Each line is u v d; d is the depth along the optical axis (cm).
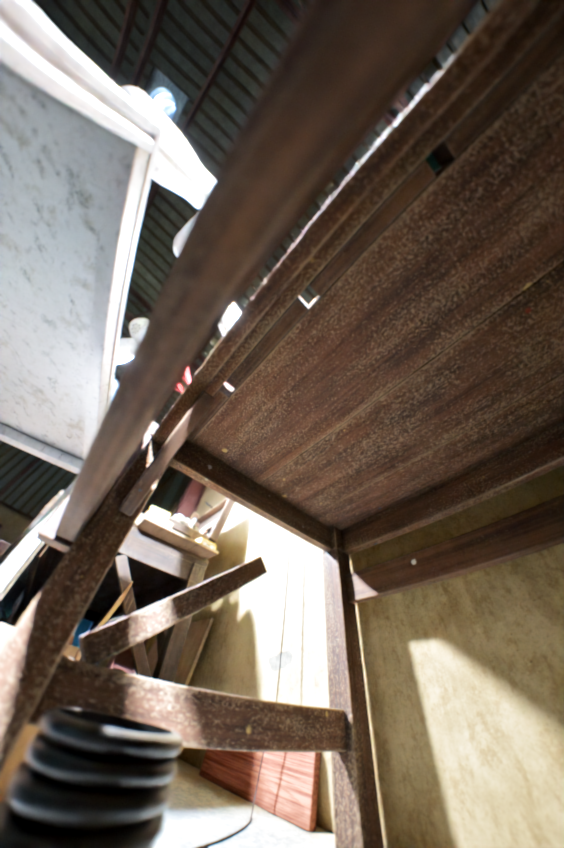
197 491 322.8
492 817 36.7
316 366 57.5
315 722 50.1
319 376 59.0
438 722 50.0
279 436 71.6
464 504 69.5
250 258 15.1
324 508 91.4
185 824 46.2
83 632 313.4
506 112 29.3
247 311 42.3
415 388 58.6
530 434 63.5
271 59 281.9
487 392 57.3
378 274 44.8
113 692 33.5
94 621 250.4
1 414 70.3
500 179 34.1
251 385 62.0
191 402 55.3
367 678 66.9
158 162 47.7
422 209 38.0
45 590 33.9
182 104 329.5
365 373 57.5
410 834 41.7
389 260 43.2
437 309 47.5
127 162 31.3
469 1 9.6
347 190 31.1
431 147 33.0
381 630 72.4
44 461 591.9
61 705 29.0
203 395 50.3
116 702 33.0
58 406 66.2
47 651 30.2
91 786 16.9
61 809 15.5
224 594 55.3
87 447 70.1
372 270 44.5
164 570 121.8
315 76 9.8
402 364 55.3
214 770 76.6
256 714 44.1
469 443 67.3
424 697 54.9
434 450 70.0
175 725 35.7
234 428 71.2
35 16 14.7
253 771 68.1
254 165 12.2
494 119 29.9
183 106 330.7
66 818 15.3
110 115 23.7
